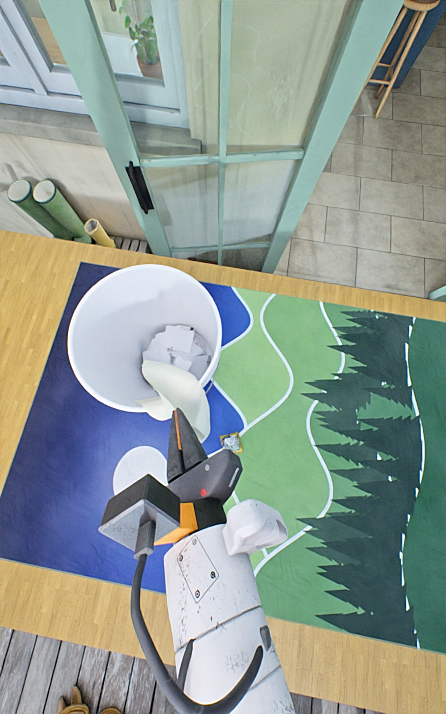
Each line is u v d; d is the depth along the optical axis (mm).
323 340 782
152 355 720
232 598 148
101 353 496
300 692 586
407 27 1883
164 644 605
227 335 785
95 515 668
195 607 145
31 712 1245
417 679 592
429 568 643
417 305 811
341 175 2012
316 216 1922
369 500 679
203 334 739
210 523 190
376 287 1785
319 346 778
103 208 1150
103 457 701
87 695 1260
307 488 685
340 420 727
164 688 99
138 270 438
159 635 609
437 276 1807
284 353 772
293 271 1812
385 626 615
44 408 731
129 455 703
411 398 742
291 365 763
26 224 1404
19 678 1275
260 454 705
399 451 708
